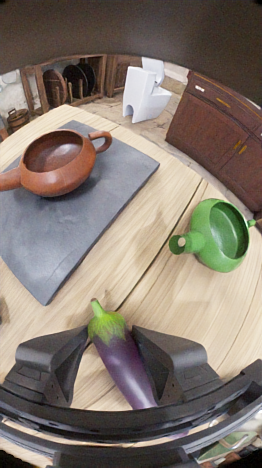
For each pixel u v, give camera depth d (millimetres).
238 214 152
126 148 187
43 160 151
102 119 227
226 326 133
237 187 1166
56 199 145
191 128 1054
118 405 81
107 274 139
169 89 2227
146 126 1448
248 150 838
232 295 149
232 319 137
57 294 123
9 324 98
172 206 178
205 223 132
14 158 170
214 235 167
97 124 219
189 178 202
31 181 110
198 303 141
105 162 172
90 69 1069
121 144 189
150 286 141
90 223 142
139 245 154
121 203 155
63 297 123
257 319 139
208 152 1132
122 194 159
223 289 150
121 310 128
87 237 137
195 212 147
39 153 147
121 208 154
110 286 135
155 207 174
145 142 216
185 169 208
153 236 160
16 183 114
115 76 1347
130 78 989
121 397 87
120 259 146
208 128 950
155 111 1396
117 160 176
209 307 140
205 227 131
